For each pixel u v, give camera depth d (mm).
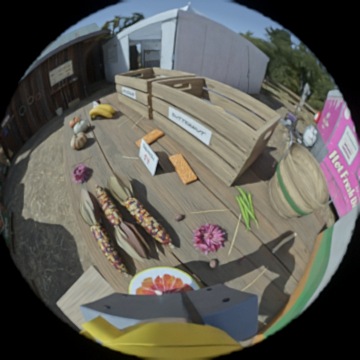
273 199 370
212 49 1727
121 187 344
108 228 322
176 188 412
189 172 431
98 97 3237
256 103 429
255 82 3791
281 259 264
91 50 3149
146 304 75
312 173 310
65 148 506
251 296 53
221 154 375
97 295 252
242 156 314
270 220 352
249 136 266
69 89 2566
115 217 303
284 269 238
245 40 1649
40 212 1040
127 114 669
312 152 1595
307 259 228
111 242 279
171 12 662
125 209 361
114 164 454
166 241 293
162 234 299
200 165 470
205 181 432
